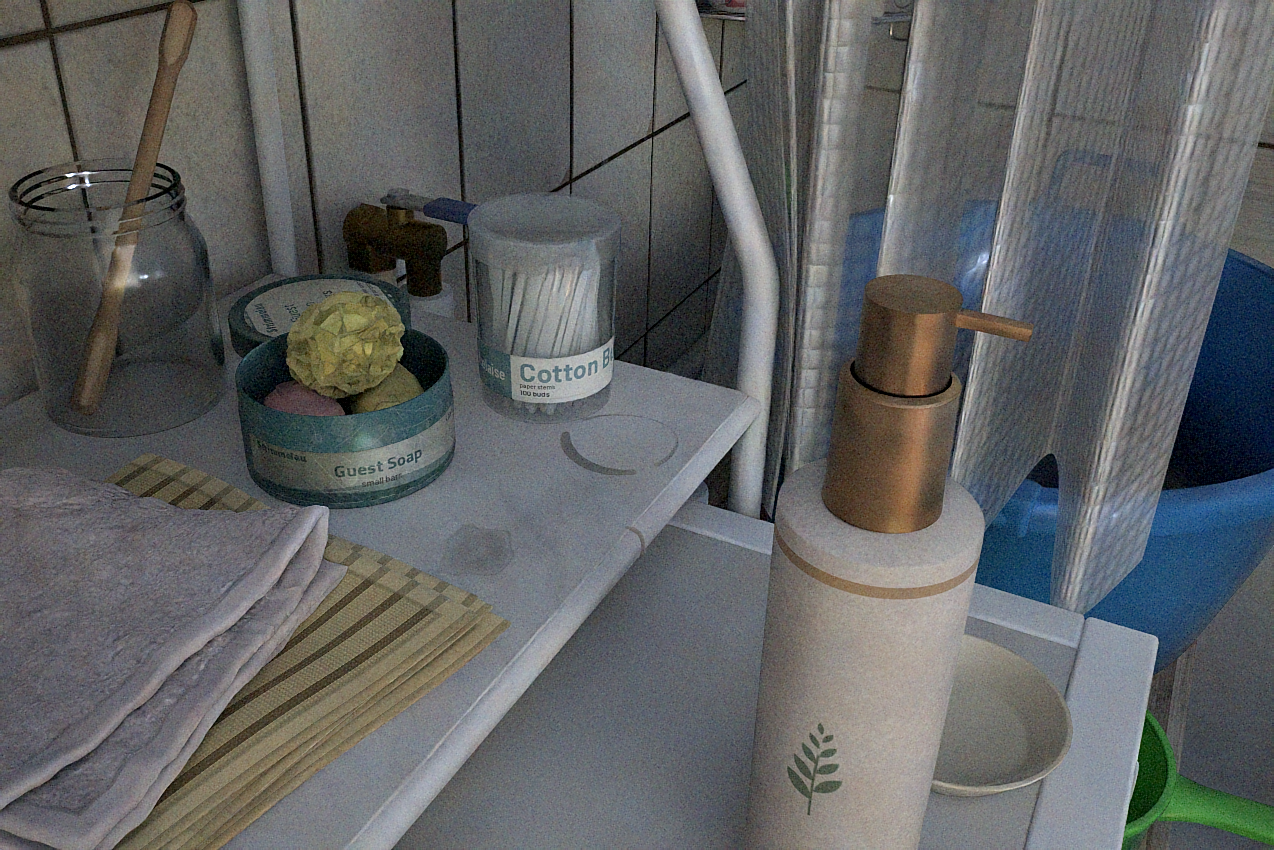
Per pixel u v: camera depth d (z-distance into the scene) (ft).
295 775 1.146
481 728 1.237
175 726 1.083
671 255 4.056
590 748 1.448
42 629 1.185
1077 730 1.492
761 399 1.851
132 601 1.224
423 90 2.585
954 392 0.979
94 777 1.022
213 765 1.105
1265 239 3.907
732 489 1.945
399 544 1.485
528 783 1.397
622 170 3.561
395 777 1.157
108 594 1.237
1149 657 1.615
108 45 1.838
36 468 1.419
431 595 1.333
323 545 1.311
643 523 1.547
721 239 4.453
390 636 1.268
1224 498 2.344
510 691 1.283
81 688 1.112
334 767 1.166
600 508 1.566
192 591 1.235
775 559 1.079
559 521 1.537
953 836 1.347
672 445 1.709
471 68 2.727
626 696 1.527
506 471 1.637
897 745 1.091
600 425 1.752
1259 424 3.314
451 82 2.671
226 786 1.083
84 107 1.826
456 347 1.957
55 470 1.422
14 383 1.833
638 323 3.940
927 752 1.124
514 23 2.841
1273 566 3.847
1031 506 2.284
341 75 2.333
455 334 1.998
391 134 2.520
